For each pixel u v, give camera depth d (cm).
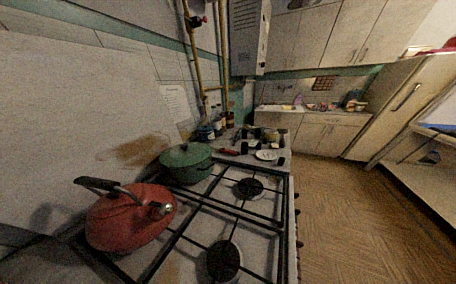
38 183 25.9
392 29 101.3
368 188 121.8
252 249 29.2
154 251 29.7
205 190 46.1
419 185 100.3
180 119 65.8
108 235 23.9
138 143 43.0
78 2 28.5
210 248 28.0
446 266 70.2
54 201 28.3
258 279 24.7
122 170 40.1
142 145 44.4
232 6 80.4
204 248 27.3
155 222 28.2
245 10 79.3
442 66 86.3
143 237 26.6
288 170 50.3
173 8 49.0
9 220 23.7
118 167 38.9
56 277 24.2
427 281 65.4
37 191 26.0
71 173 29.9
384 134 124.1
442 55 83.6
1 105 21.0
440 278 66.2
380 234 85.8
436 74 89.4
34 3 24.0
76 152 30.0
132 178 43.6
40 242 29.9
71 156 29.4
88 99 30.1
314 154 178.4
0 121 21.2
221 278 23.6
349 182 129.8
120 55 34.0
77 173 30.9
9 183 23.0
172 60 53.5
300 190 122.9
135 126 41.1
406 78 100.0
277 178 50.2
